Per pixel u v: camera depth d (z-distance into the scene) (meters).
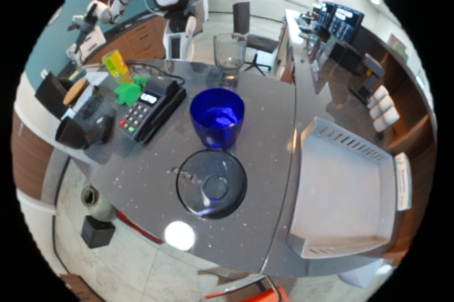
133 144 0.261
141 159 0.245
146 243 0.754
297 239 0.148
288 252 0.169
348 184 0.214
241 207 0.210
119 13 0.370
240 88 0.335
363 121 0.305
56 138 0.163
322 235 0.173
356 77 0.449
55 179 0.784
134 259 0.670
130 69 0.408
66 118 0.191
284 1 2.467
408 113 0.188
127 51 1.080
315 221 0.188
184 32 0.558
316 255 0.119
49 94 0.195
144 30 1.125
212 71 0.371
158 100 0.256
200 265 0.707
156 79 0.261
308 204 0.204
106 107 0.317
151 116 0.249
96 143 0.231
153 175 0.232
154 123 0.255
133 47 1.128
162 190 0.220
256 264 0.163
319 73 0.403
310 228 0.183
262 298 0.314
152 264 0.676
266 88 0.338
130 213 0.196
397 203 0.154
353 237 0.157
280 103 0.314
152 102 0.254
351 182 0.216
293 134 0.275
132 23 1.013
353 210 0.186
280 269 0.155
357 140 0.210
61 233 0.539
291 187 0.223
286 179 0.230
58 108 0.271
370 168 0.227
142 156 0.248
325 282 0.524
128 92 0.328
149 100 0.257
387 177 0.177
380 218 0.151
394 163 0.226
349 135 0.212
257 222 0.198
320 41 0.636
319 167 0.235
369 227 0.156
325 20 0.691
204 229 0.193
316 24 0.429
